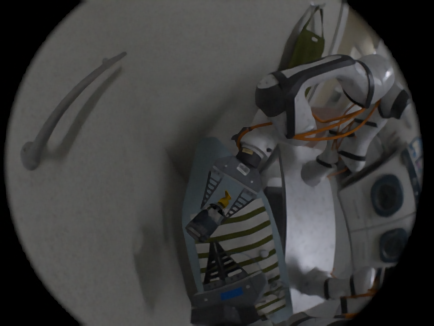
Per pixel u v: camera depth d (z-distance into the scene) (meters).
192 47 0.295
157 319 0.121
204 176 0.537
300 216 0.523
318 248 0.416
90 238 0.115
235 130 0.739
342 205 1.126
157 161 0.580
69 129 0.110
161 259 0.328
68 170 0.107
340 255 0.795
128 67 0.284
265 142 0.274
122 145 0.295
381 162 0.641
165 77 0.373
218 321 0.053
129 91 0.341
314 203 0.547
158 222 0.420
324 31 0.176
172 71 0.360
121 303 0.084
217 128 0.692
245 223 0.436
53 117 0.051
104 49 0.153
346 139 0.309
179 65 0.346
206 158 0.580
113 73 0.227
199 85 0.441
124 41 0.196
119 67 0.252
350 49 0.672
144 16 0.147
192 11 0.176
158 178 0.547
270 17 0.195
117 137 0.272
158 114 0.514
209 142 0.625
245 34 0.268
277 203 0.991
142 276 0.195
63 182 0.093
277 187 1.063
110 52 0.183
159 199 0.498
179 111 0.533
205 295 0.130
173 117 0.554
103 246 0.136
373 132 0.178
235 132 0.755
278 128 0.239
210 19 0.211
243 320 0.068
